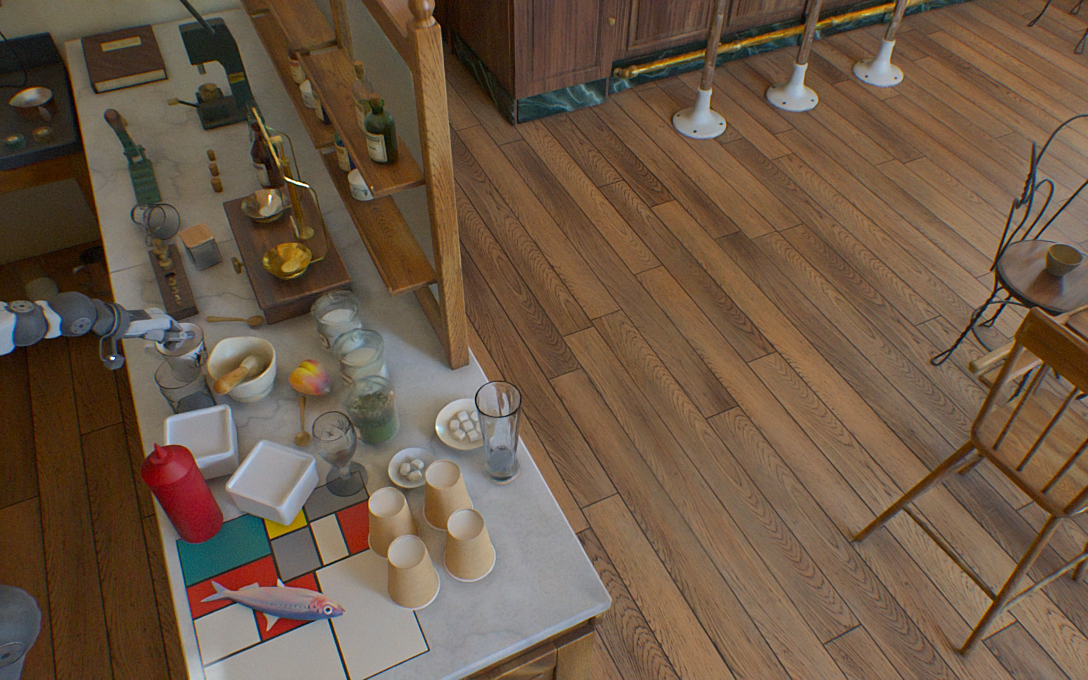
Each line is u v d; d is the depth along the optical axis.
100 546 2.444
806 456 2.693
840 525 2.524
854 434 2.754
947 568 2.433
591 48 3.828
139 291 1.857
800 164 3.766
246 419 1.623
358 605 1.370
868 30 4.620
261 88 2.429
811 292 3.207
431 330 1.789
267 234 1.884
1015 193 3.643
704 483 2.618
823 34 4.532
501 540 1.454
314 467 1.488
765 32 4.333
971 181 3.697
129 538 2.463
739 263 3.313
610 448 2.703
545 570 1.417
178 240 1.974
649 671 2.220
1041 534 1.993
